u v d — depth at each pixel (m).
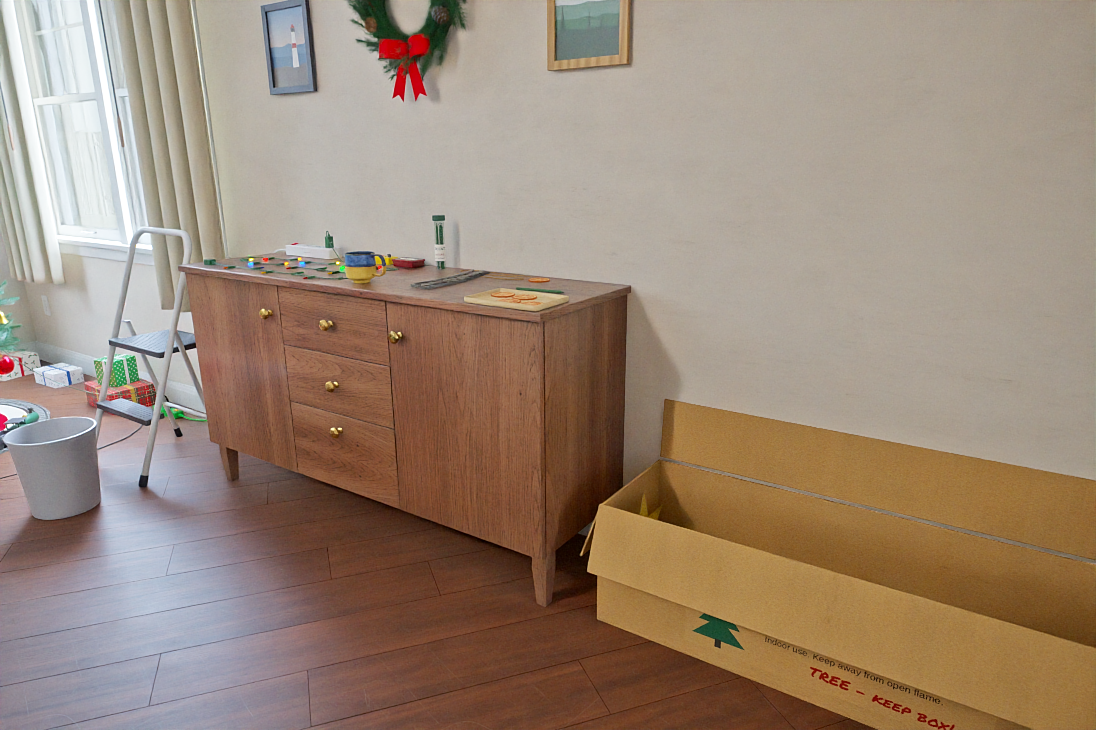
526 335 1.668
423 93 2.138
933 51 1.452
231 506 2.457
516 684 1.615
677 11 1.720
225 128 2.804
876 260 1.603
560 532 1.865
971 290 1.514
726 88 1.698
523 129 2.040
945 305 1.548
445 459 1.921
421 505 2.021
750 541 1.912
